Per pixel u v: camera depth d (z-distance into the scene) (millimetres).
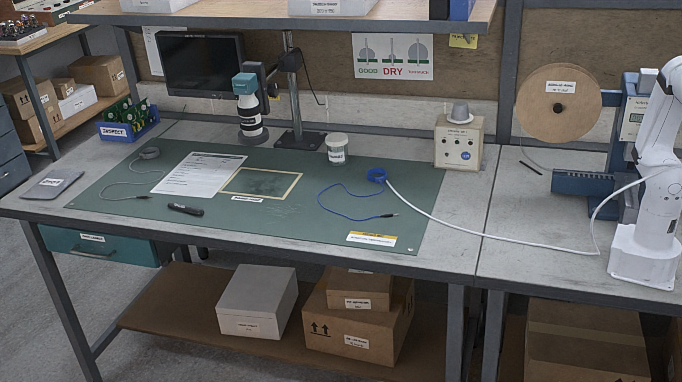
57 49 4613
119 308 2780
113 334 2417
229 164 1989
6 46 3436
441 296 2699
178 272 2672
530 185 1753
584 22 1800
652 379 1997
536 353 1920
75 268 3071
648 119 1316
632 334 1962
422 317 2322
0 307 2845
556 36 1845
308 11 1785
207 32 2015
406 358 2149
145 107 2272
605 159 1854
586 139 1946
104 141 2224
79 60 4587
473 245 1525
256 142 1749
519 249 1498
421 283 2784
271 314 2204
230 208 1753
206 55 2031
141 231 1708
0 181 3555
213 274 2643
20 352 2578
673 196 1248
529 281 1392
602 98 1564
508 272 1425
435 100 2049
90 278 2990
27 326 2717
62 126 4140
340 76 2143
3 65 4165
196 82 2101
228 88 2072
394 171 1874
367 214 1676
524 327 2240
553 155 1898
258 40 2170
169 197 1832
